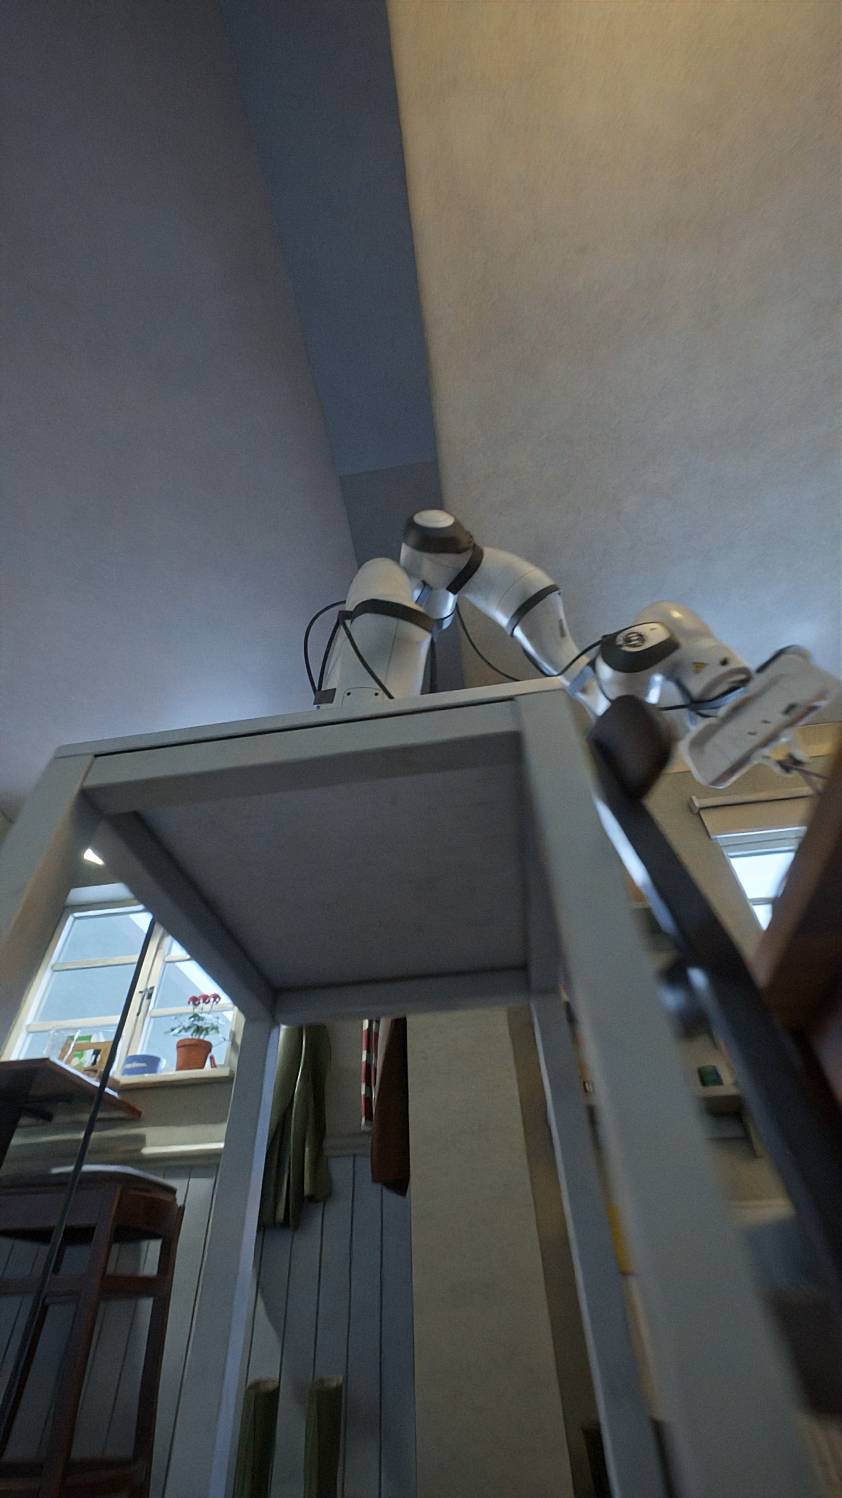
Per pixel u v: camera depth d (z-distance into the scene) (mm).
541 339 1753
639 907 2266
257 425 1803
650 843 562
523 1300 1389
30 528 2005
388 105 1256
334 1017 741
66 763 448
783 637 2536
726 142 1474
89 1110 2081
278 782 431
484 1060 1759
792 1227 468
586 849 327
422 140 1456
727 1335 193
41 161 1392
